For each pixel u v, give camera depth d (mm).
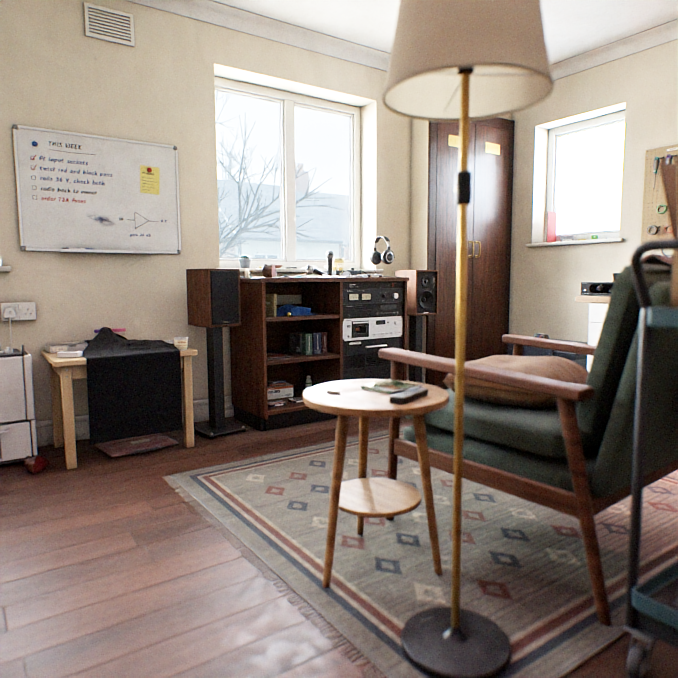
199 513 2005
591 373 1389
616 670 1193
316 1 3071
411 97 1264
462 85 1129
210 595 1483
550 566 1614
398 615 1383
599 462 1373
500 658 1197
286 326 3556
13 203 2677
